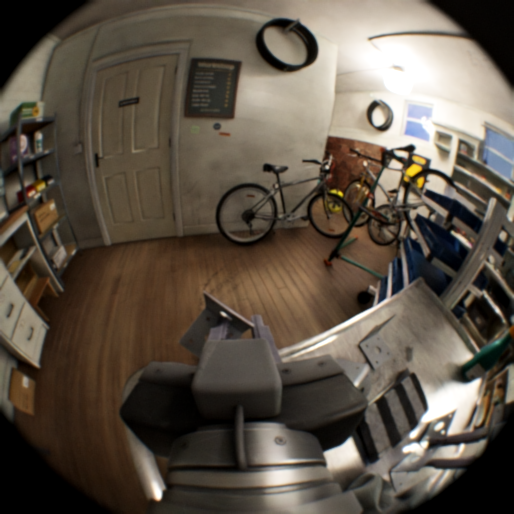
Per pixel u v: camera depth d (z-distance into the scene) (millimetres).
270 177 1871
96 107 730
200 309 1162
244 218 1728
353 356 230
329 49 956
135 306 1061
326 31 751
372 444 89
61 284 908
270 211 2138
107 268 1300
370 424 119
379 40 518
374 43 622
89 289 1047
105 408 408
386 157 1127
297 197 2143
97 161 1063
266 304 1276
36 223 621
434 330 251
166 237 1857
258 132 1520
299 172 1941
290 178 1954
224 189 1783
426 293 360
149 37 461
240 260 1675
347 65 1464
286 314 1214
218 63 934
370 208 1191
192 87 1030
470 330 830
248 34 754
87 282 1097
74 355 562
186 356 857
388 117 1880
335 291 1449
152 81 848
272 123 1496
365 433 108
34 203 672
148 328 948
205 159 1526
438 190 1561
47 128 467
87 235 1404
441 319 275
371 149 2624
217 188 1750
